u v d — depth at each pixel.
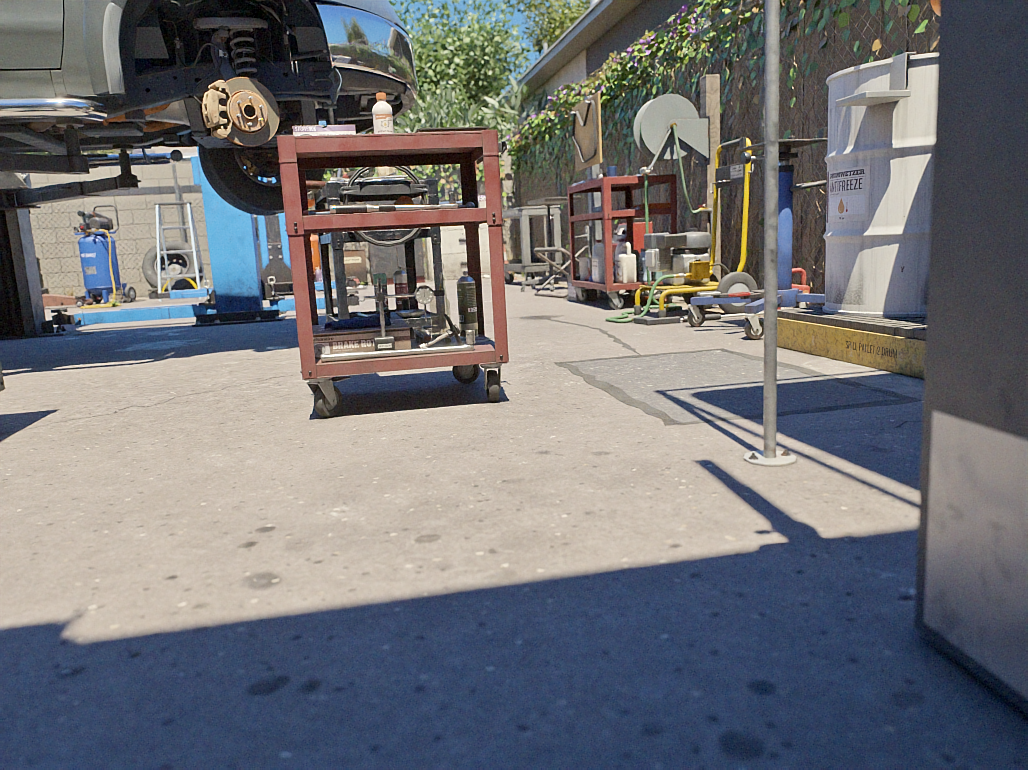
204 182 5.657
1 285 5.615
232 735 0.811
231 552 1.313
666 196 6.174
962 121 0.783
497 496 1.527
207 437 2.165
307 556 1.277
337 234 3.226
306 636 1.011
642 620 1.005
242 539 1.370
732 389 2.425
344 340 2.386
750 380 2.553
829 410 2.083
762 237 4.878
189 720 0.841
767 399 1.640
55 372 3.664
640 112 4.956
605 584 1.115
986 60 0.745
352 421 2.267
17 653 1.008
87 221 9.556
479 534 1.333
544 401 2.400
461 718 0.818
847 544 1.207
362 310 6.392
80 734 0.827
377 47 3.611
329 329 2.497
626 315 4.678
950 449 0.836
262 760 0.768
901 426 1.881
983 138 0.756
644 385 2.567
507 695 0.855
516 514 1.420
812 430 1.889
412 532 1.359
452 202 2.287
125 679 0.931
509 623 1.016
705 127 4.905
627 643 0.950
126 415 2.539
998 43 0.729
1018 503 0.744
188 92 3.749
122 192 10.725
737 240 5.142
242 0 3.742
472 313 2.683
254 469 1.815
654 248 4.602
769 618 0.992
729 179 4.596
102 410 2.649
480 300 2.769
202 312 6.029
